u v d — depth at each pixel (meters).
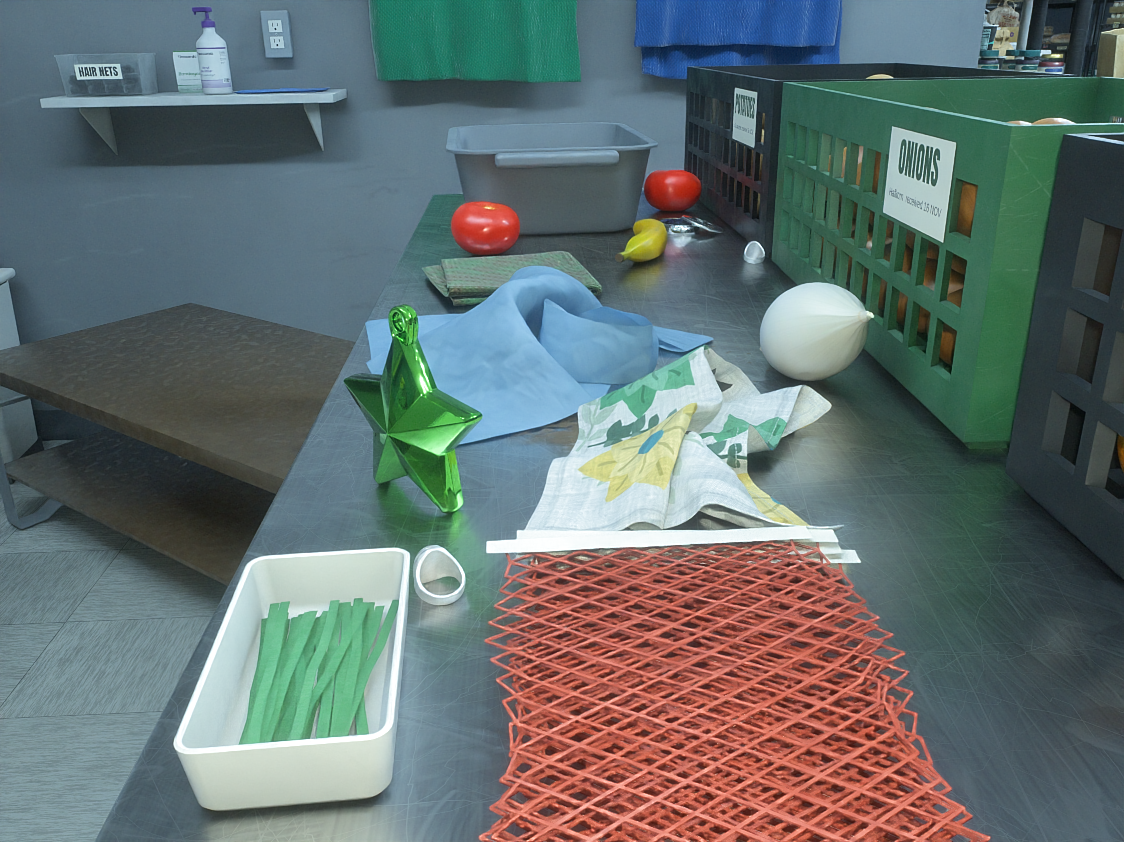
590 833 0.292
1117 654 0.389
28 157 2.606
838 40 2.533
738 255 1.093
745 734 0.328
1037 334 0.493
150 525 2.047
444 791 0.324
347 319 2.820
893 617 0.416
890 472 0.552
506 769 0.333
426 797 0.322
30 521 2.403
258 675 0.366
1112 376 0.433
